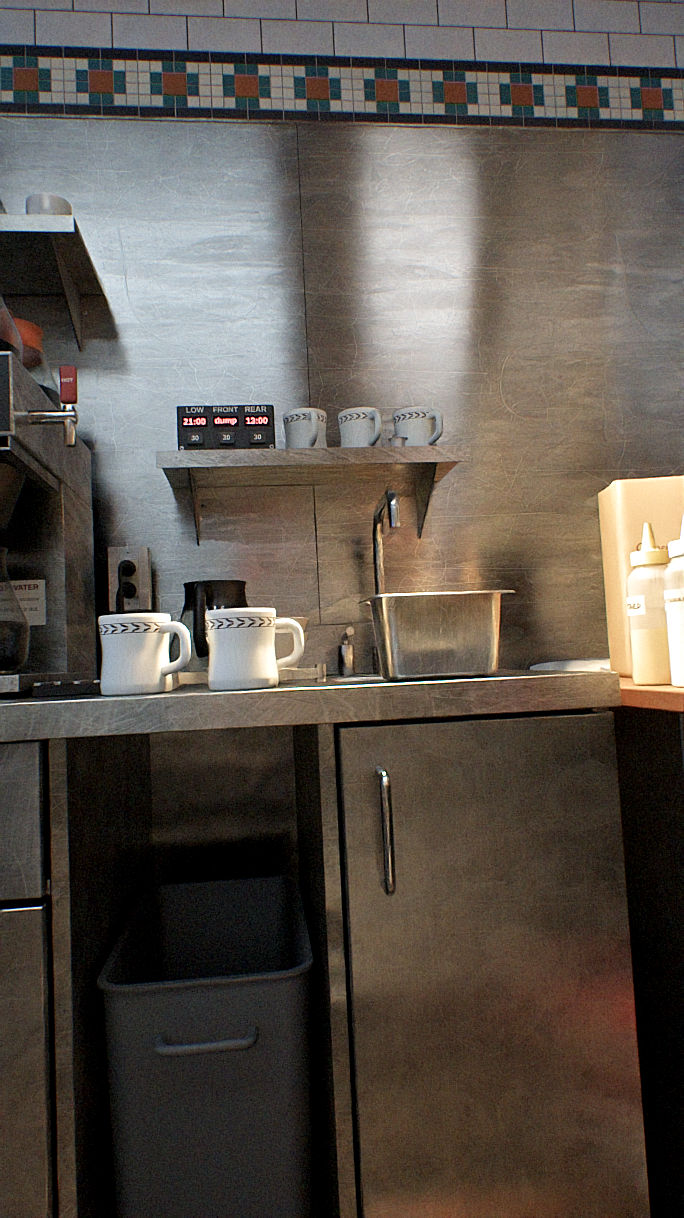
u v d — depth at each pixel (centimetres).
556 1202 82.9
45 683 100.1
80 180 158.2
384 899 83.5
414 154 166.1
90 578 139.4
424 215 165.3
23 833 80.1
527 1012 84.1
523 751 86.3
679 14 175.4
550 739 86.7
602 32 173.2
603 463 165.2
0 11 159.1
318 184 163.4
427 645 90.2
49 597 120.1
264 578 155.9
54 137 158.3
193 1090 85.9
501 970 84.2
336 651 152.0
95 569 152.5
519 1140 83.0
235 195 161.3
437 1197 81.7
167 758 146.3
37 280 149.6
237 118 162.6
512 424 163.8
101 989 95.4
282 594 156.0
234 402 158.0
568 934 85.2
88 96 159.7
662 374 168.2
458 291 164.8
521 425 164.0
